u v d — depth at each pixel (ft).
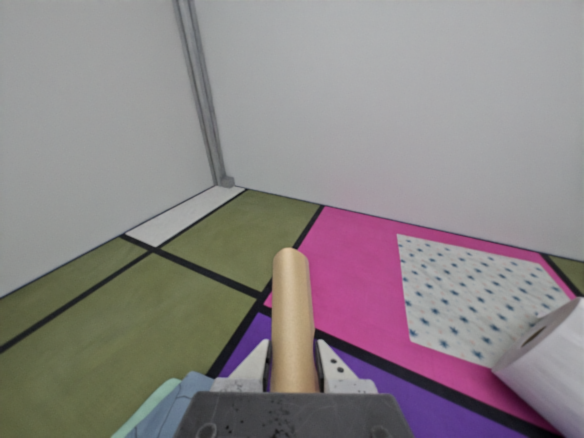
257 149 2.152
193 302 1.155
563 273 1.351
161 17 1.579
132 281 1.278
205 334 1.004
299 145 1.927
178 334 1.002
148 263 1.411
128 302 1.151
